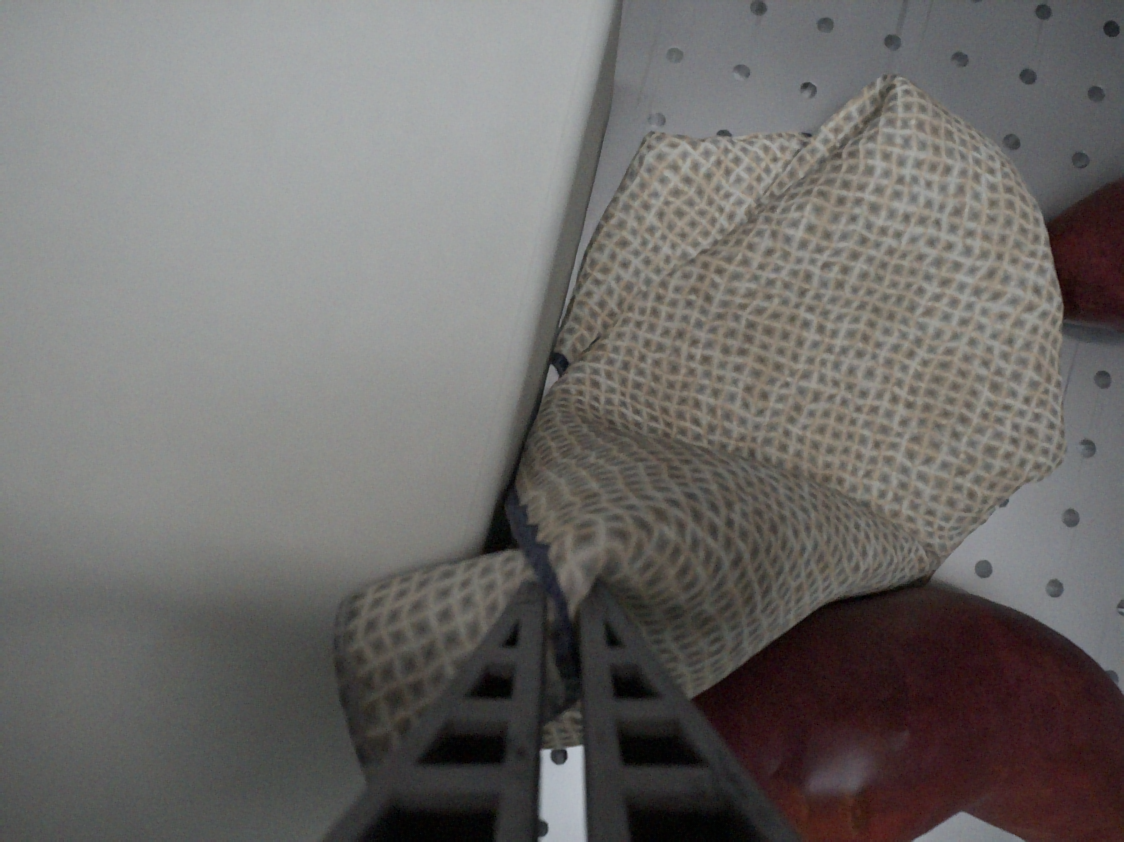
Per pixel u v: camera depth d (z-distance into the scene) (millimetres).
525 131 184
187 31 159
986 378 249
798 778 190
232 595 164
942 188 237
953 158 238
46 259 151
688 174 263
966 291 246
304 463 169
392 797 74
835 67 285
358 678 147
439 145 177
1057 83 284
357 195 171
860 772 188
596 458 176
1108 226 236
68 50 151
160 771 160
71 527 154
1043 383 248
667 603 143
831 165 244
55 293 152
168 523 160
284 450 167
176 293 159
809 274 246
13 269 149
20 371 150
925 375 253
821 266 244
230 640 164
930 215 239
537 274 187
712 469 168
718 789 75
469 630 139
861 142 241
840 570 197
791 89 285
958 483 249
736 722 201
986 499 249
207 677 163
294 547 168
